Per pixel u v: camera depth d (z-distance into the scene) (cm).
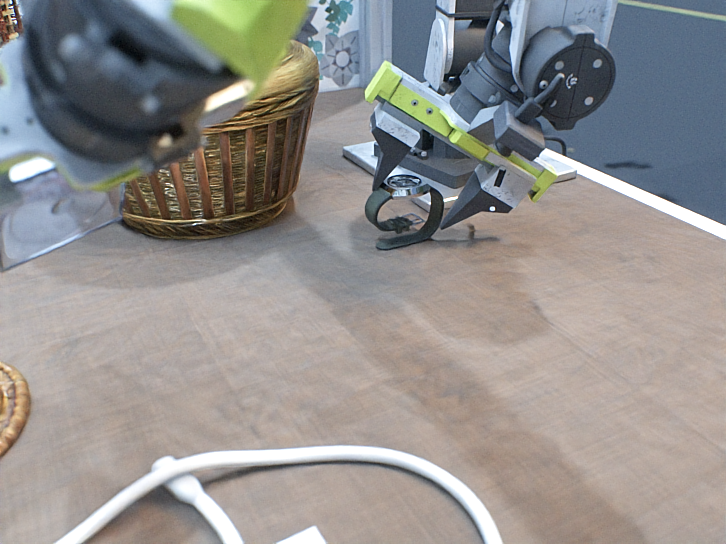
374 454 41.4
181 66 20.2
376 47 111.4
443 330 53.9
